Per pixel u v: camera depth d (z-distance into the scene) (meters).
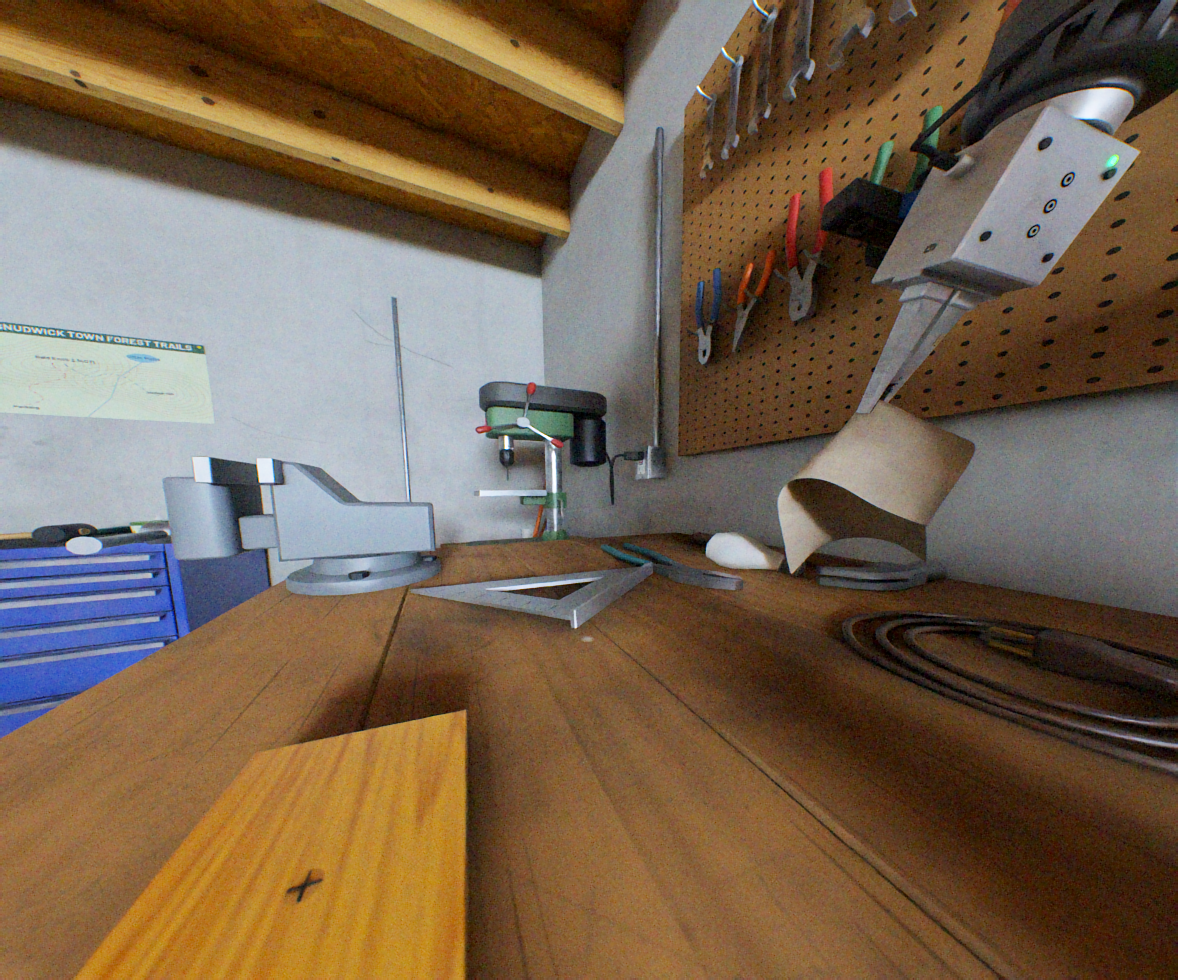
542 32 0.798
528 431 0.890
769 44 0.477
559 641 0.217
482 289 1.525
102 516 1.139
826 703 0.152
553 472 0.962
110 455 1.132
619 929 0.074
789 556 0.342
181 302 1.160
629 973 0.068
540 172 1.207
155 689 0.167
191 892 0.070
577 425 0.966
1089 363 0.270
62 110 1.011
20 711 0.773
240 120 0.900
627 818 0.099
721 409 0.619
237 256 1.203
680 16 0.689
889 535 0.342
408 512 0.366
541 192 1.215
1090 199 0.209
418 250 1.414
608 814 0.101
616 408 1.025
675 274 0.748
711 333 0.602
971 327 0.328
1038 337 0.292
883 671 0.179
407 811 0.087
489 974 0.068
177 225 1.138
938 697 0.156
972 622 0.235
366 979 0.057
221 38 0.854
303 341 1.298
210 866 0.075
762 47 0.487
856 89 0.402
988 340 0.318
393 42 0.864
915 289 0.246
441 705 0.153
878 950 0.071
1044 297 0.288
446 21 0.723
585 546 0.591
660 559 0.440
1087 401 0.285
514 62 0.781
